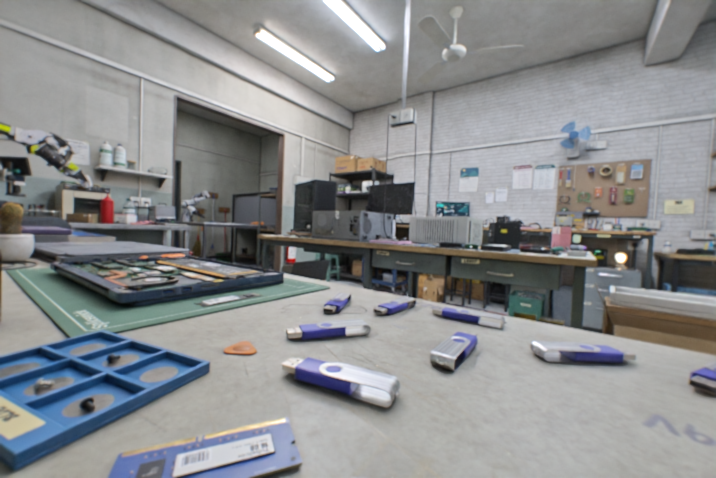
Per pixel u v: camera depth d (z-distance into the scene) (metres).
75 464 0.115
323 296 0.417
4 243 0.585
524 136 3.733
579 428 0.150
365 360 0.218
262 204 5.403
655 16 2.693
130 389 0.162
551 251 1.454
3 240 0.584
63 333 0.245
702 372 0.200
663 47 2.766
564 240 1.585
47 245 0.728
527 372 0.210
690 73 2.879
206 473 0.111
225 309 0.328
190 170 5.815
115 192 2.739
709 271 2.807
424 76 3.270
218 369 0.195
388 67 3.836
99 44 2.594
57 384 0.166
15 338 0.231
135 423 0.140
